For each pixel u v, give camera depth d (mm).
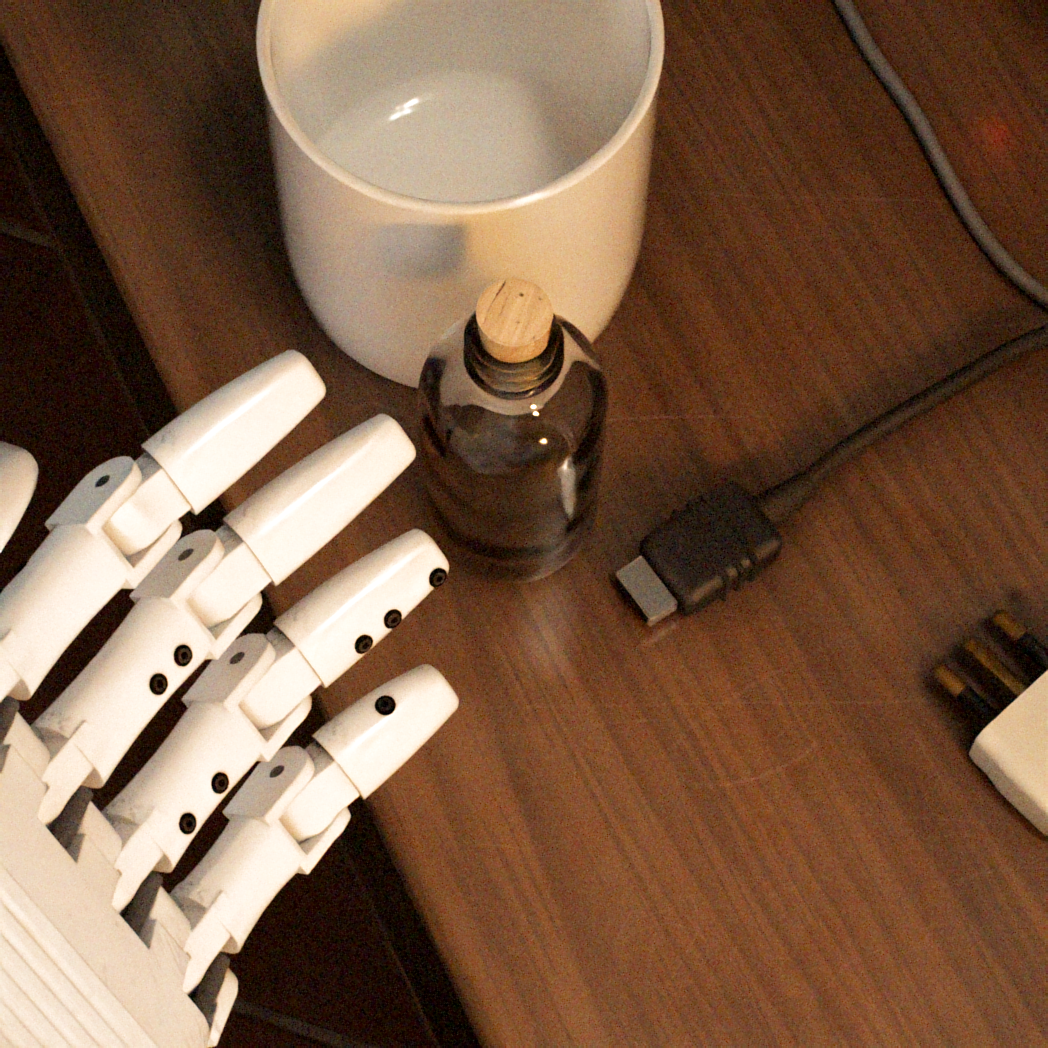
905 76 706
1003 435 670
